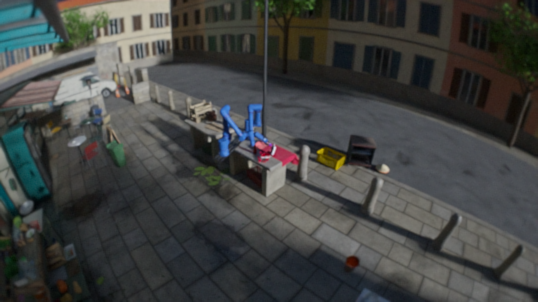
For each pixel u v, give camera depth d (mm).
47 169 4552
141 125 7202
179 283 2586
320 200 4203
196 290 2525
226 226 3604
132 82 10571
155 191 4275
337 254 3097
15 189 1768
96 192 4043
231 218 3772
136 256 2867
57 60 9681
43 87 4310
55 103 8320
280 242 3339
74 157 5216
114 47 12579
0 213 2346
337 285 2621
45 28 1246
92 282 2260
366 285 2564
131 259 2800
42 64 8889
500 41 5534
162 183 4518
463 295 1980
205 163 5255
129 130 6846
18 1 535
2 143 2319
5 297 725
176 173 4860
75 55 10564
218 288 2588
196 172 4921
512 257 1758
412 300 2199
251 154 4148
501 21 5026
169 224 3543
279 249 3218
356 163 5151
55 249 2120
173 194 4237
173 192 4290
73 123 7271
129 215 3611
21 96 3100
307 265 2951
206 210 3912
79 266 2131
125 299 2187
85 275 2322
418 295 2244
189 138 6367
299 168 4651
